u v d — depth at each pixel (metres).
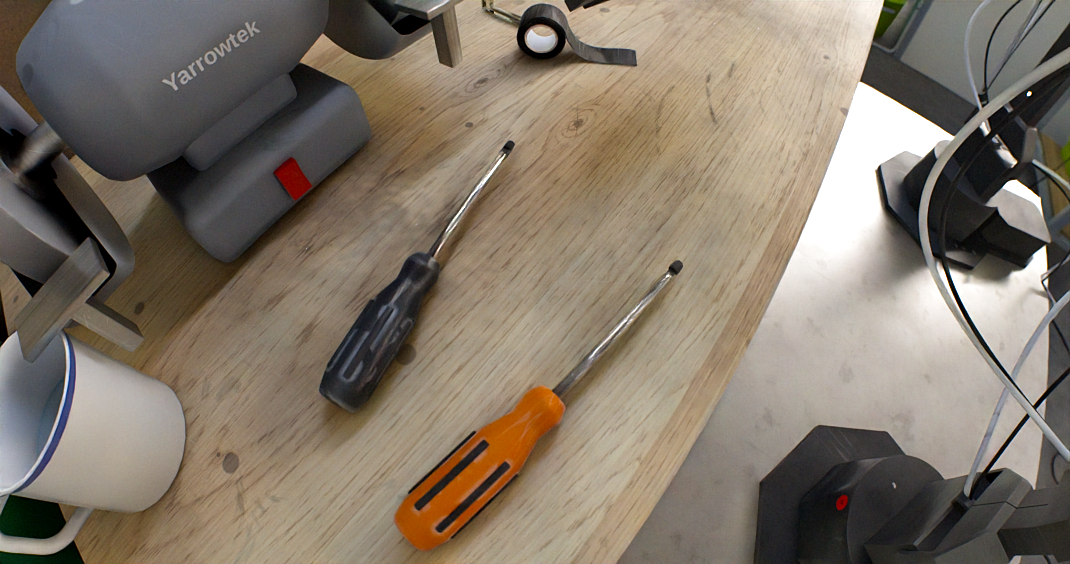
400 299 0.228
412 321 0.232
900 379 0.399
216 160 0.246
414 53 0.384
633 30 0.394
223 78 0.204
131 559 0.176
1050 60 0.095
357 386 0.207
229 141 0.246
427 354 0.238
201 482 0.202
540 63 0.366
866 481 0.282
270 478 0.204
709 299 0.249
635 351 0.236
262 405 0.224
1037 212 0.445
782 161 0.303
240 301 0.258
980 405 0.374
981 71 1.576
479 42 0.387
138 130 0.178
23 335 0.136
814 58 0.378
